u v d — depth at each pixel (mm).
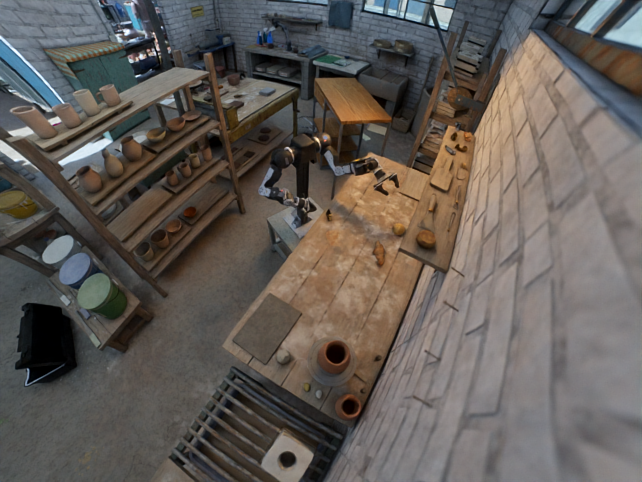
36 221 1566
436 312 798
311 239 1529
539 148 492
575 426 179
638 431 151
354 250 1501
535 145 519
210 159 2108
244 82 3040
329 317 1259
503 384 296
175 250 2073
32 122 907
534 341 273
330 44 3942
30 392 1553
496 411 276
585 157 312
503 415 261
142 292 2131
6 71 3320
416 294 1285
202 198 2387
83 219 2577
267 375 1081
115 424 1488
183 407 1629
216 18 4293
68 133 1003
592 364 185
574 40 654
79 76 2665
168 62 1961
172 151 1601
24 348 1361
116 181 1367
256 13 4030
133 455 1396
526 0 1484
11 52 2592
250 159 2922
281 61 4630
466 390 377
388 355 1191
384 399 834
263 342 1158
